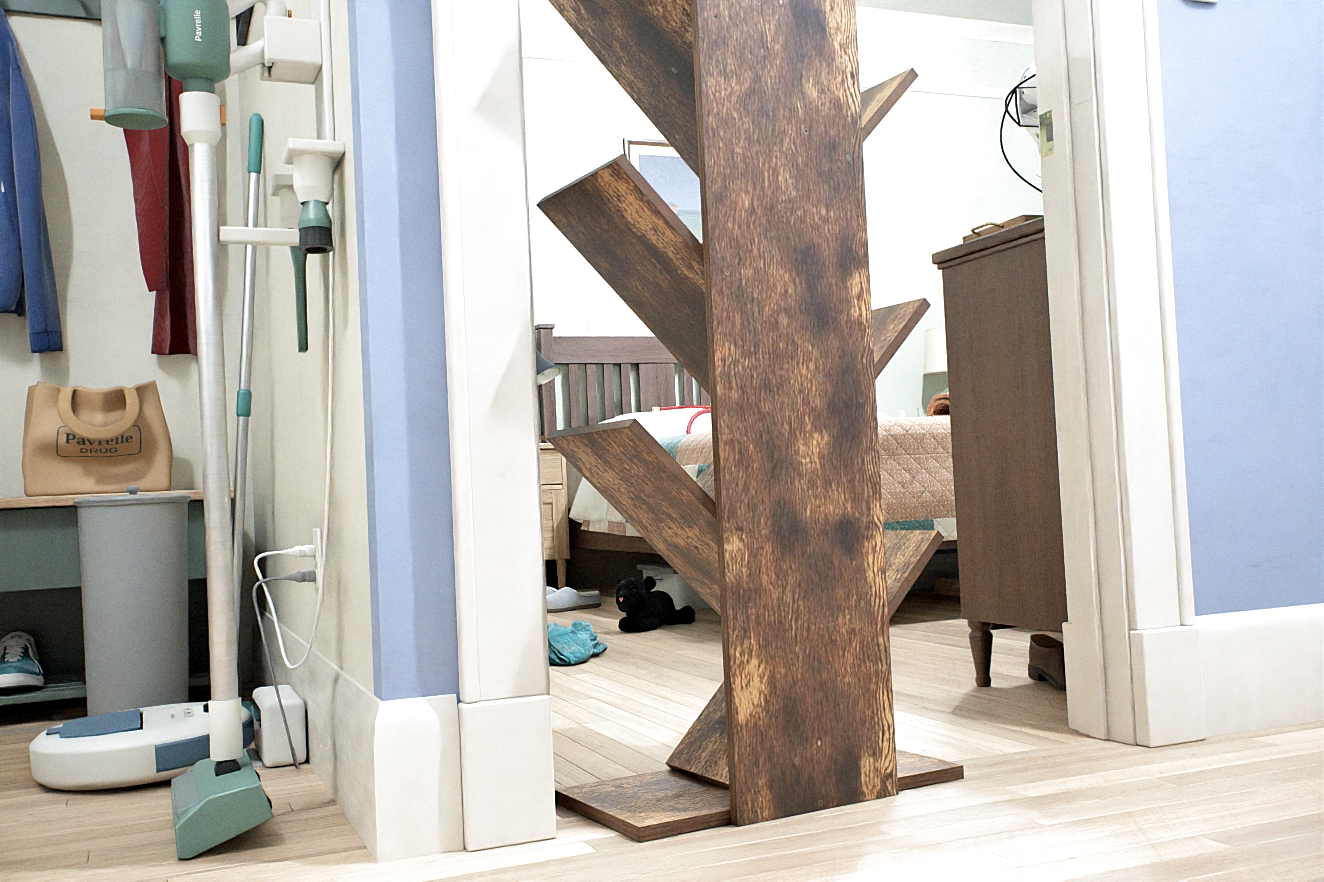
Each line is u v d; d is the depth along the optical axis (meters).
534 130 5.585
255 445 3.029
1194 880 1.274
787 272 1.630
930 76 6.391
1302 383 2.074
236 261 3.146
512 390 1.555
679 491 1.578
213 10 1.670
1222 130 2.039
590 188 1.622
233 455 3.117
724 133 1.596
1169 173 1.993
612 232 1.673
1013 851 1.396
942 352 5.998
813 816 1.580
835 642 1.632
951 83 6.436
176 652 2.441
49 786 1.936
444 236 1.529
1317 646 2.035
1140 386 1.926
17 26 2.993
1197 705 1.916
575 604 4.556
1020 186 6.563
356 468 1.626
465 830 1.499
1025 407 2.317
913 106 6.342
